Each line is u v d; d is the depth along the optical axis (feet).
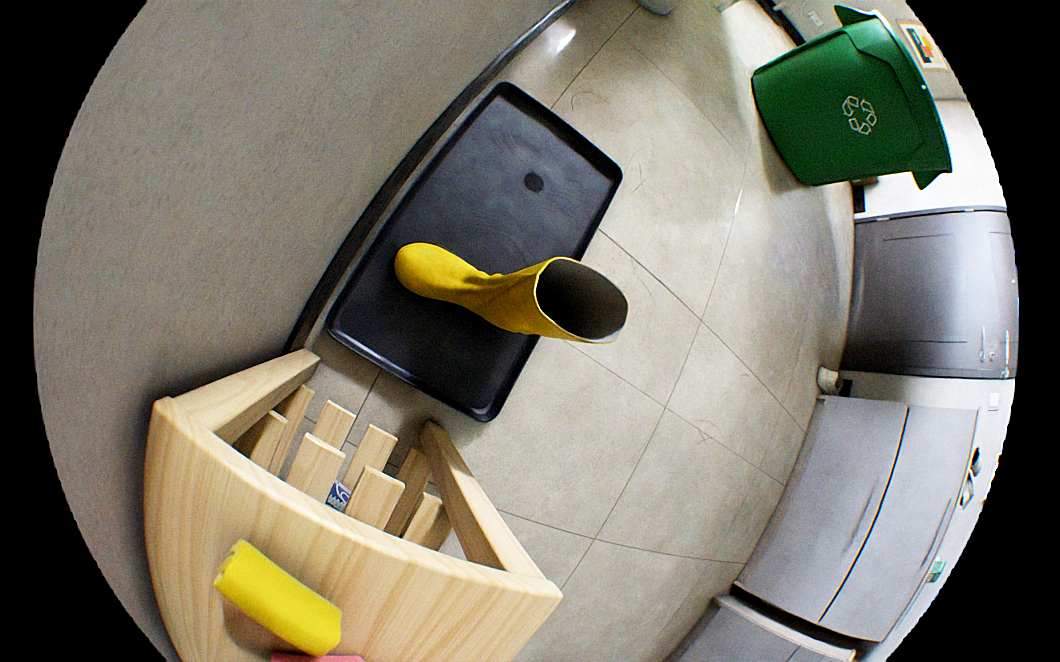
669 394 2.706
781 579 2.769
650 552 2.705
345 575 0.493
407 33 0.657
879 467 2.429
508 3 1.097
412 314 1.986
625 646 2.691
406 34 0.657
